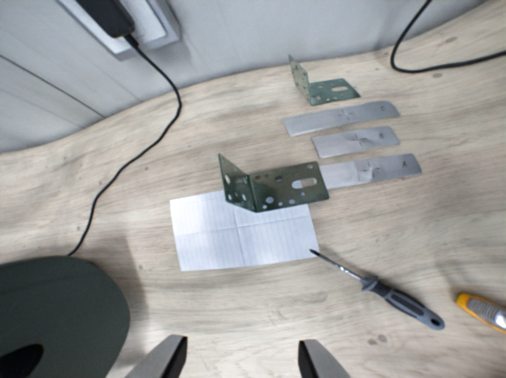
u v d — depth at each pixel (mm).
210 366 243
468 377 199
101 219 357
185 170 345
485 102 277
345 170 287
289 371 223
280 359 228
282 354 229
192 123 373
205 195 325
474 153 257
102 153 409
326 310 240
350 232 268
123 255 324
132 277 309
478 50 306
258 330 247
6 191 456
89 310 193
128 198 355
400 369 205
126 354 271
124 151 392
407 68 324
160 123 392
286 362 226
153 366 63
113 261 325
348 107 315
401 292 211
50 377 171
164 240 317
